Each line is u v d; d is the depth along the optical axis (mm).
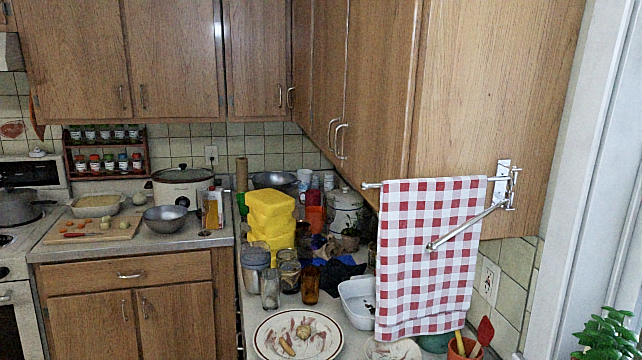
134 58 1917
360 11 1064
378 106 973
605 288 899
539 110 863
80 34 1845
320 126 1554
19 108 2157
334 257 1782
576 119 826
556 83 853
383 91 939
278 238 1652
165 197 2148
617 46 741
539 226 953
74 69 1880
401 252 836
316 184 2537
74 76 1888
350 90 1176
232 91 2068
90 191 2340
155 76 1958
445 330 936
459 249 869
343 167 1282
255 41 2007
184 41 1940
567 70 849
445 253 865
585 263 866
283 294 1524
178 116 2032
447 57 786
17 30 1808
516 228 941
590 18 807
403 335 918
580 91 814
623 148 799
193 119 2067
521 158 888
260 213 1636
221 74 2033
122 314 1917
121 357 2022
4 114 2151
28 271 1791
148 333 2015
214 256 1989
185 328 2051
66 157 2201
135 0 1851
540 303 945
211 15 1933
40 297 1868
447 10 759
